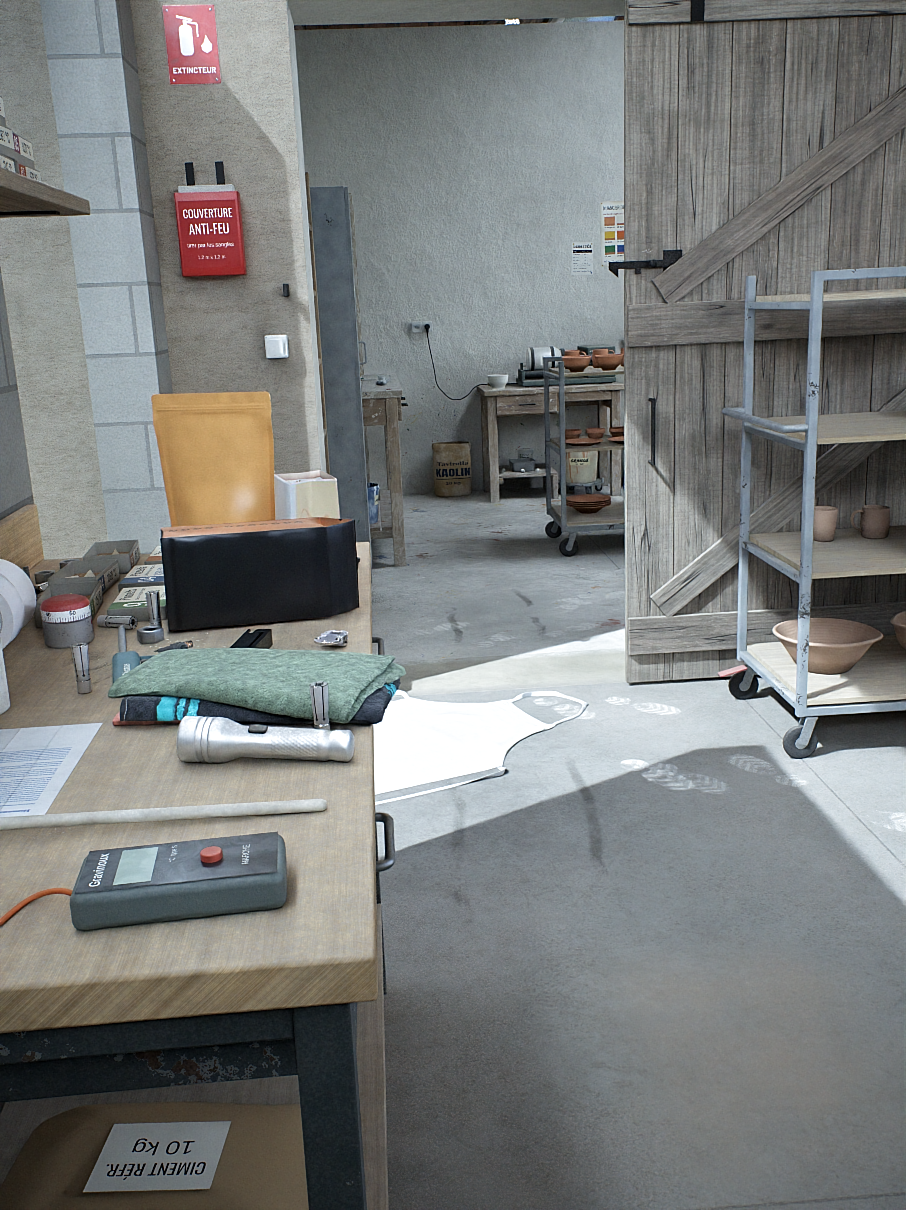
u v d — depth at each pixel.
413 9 3.688
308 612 1.598
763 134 3.598
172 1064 0.903
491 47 7.551
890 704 3.311
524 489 8.231
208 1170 1.441
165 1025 0.805
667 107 3.557
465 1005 2.250
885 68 3.577
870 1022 2.153
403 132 7.638
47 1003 0.766
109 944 0.806
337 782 1.059
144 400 3.473
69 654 1.497
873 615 4.000
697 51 3.524
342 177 7.679
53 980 0.766
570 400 7.623
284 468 3.792
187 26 3.447
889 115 3.593
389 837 1.152
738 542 3.899
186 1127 1.517
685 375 3.765
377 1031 1.854
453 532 6.818
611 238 7.901
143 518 3.560
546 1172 1.819
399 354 7.990
